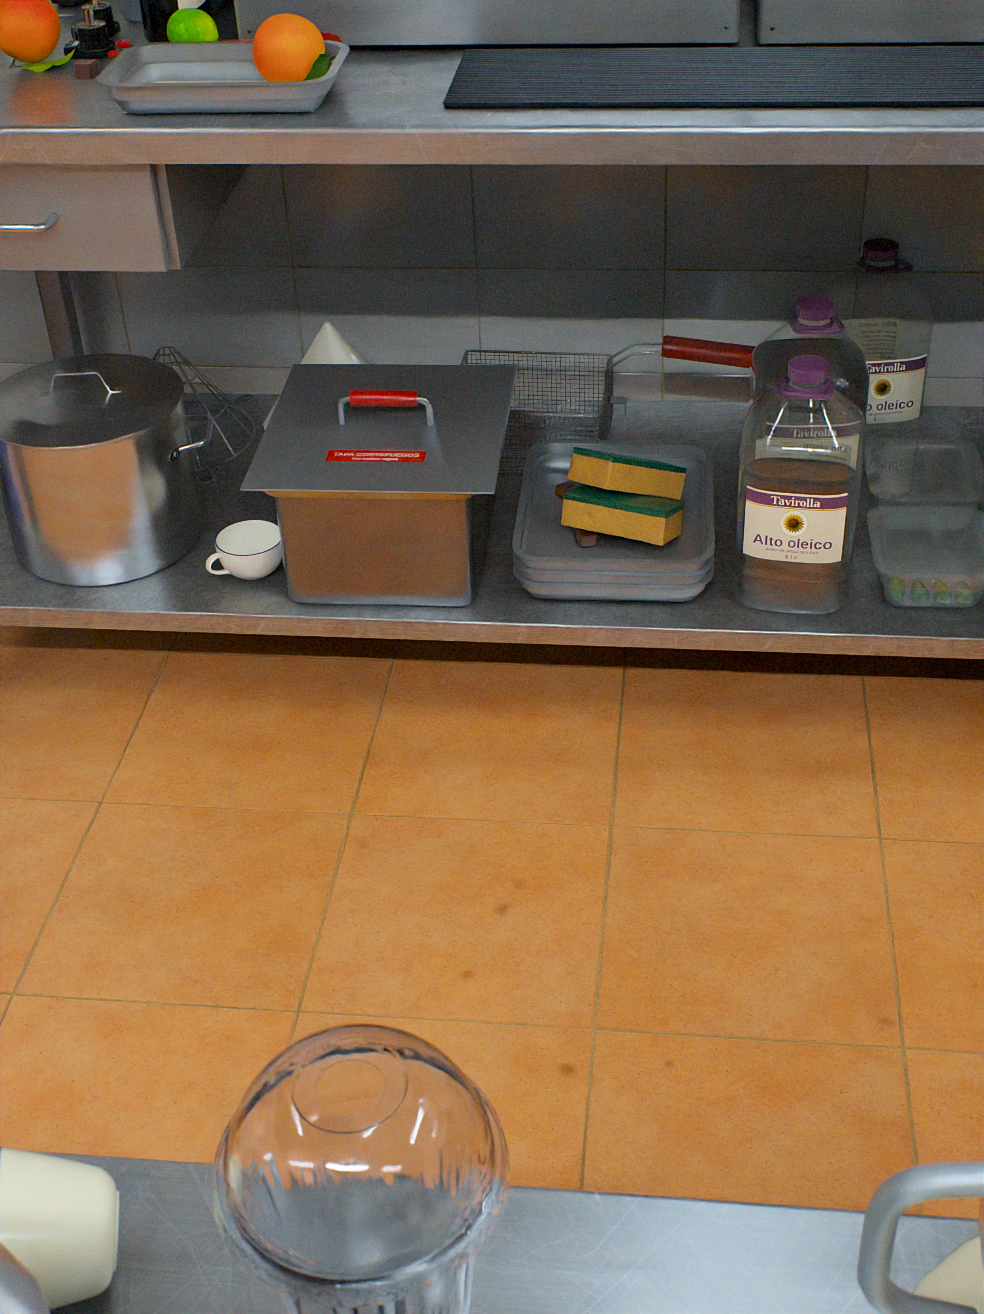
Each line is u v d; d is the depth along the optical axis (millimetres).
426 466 2140
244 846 2149
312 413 2270
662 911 2025
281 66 1827
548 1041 1868
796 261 2587
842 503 2067
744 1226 668
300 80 1845
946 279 2577
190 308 2753
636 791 2207
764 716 2325
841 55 1891
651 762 2254
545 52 1943
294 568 2202
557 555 2239
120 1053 1878
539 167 2545
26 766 2299
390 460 2155
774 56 1893
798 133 1723
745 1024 1876
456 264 2654
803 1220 669
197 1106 1813
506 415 2244
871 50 1901
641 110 1781
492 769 2255
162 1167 702
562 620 2184
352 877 2095
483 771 2252
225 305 2742
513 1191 686
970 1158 1720
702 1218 672
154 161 1820
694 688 2383
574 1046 1860
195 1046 1882
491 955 1977
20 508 2250
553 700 2373
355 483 2112
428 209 2605
